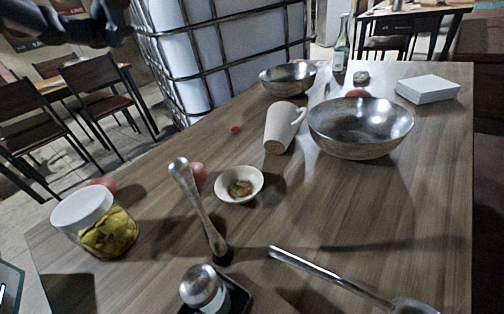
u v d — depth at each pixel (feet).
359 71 2.420
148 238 1.250
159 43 3.466
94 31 0.514
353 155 1.298
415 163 1.352
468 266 0.873
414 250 0.955
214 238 0.946
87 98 7.045
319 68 3.037
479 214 1.905
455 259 0.900
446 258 0.909
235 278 0.991
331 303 0.854
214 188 1.353
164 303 0.959
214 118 2.350
